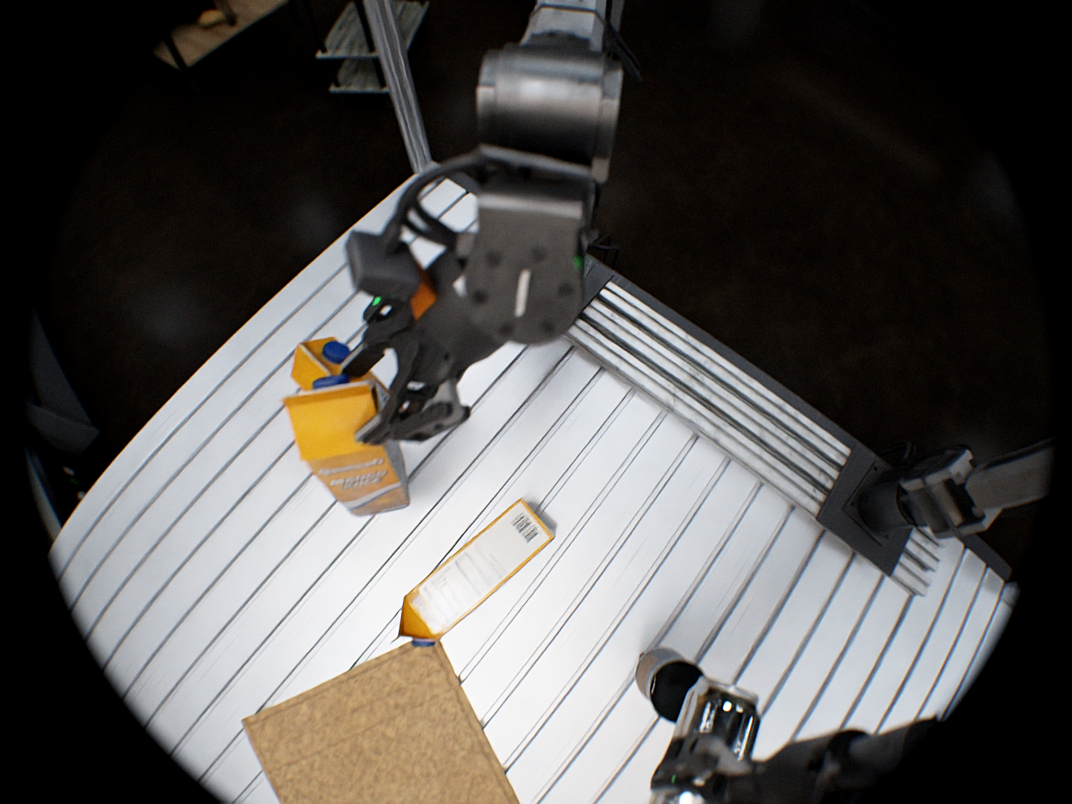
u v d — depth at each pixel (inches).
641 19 91.94
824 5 99.69
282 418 26.55
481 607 23.32
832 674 22.31
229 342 28.19
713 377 27.34
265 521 24.53
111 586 22.82
